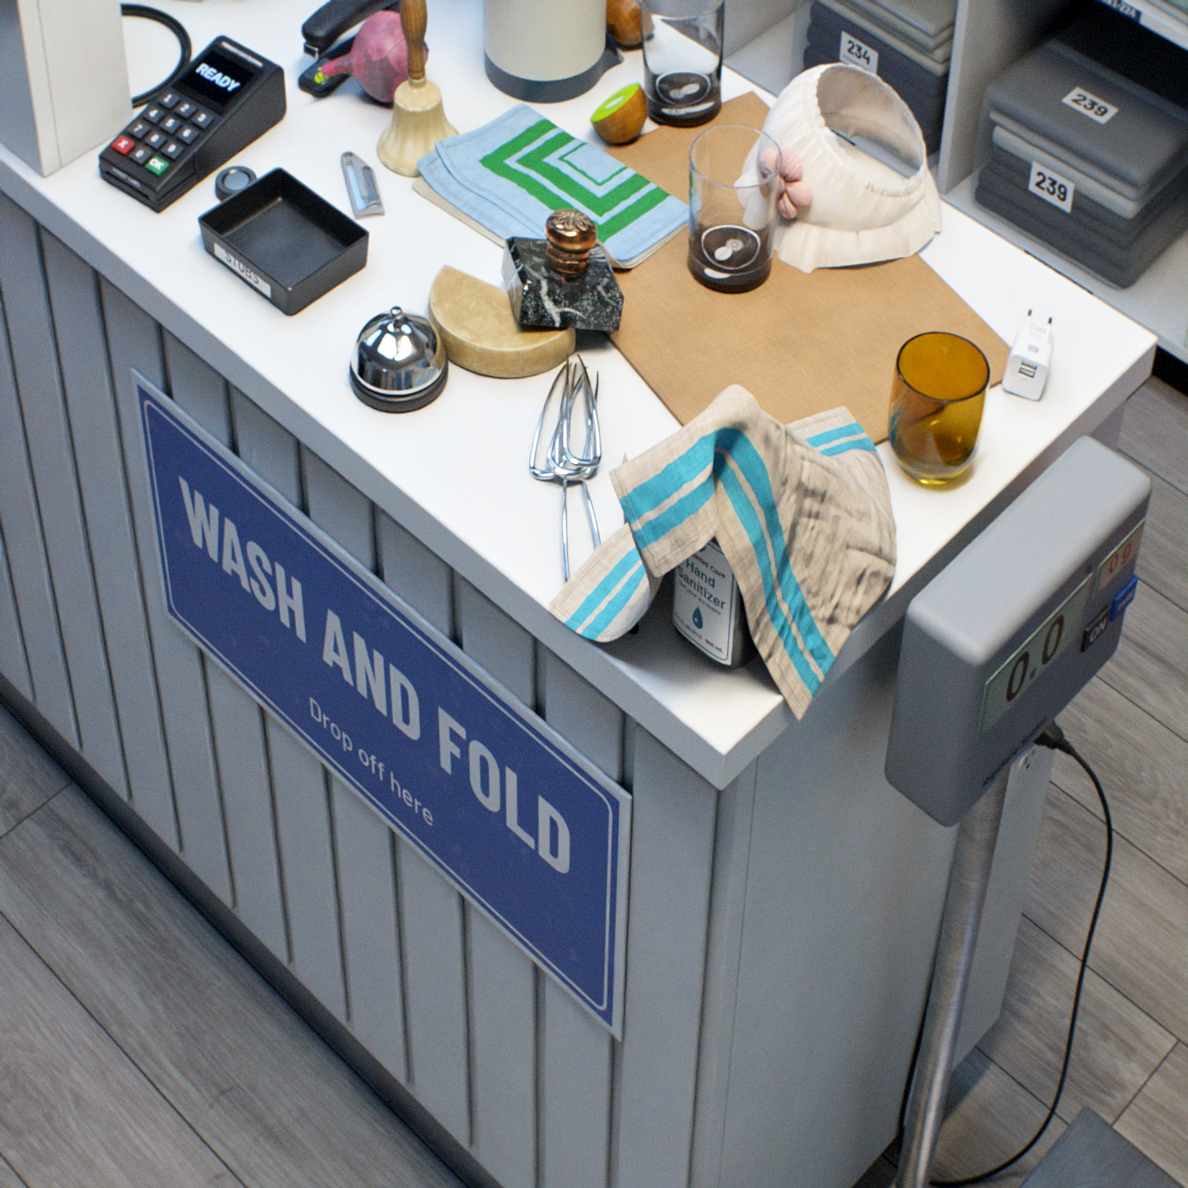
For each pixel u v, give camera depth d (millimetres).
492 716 1872
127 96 2075
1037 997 2620
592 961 1935
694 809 1713
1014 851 2253
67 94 2017
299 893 2363
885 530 1708
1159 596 3044
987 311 1935
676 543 1533
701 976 1823
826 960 1976
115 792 2736
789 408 1843
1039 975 2640
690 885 1767
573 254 1859
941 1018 2065
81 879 2714
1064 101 3284
